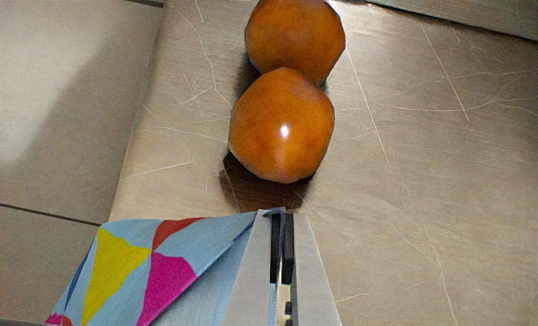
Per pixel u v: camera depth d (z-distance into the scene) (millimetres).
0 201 618
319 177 365
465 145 384
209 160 361
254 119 339
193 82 378
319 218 356
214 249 255
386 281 347
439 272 352
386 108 387
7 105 538
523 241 365
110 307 302
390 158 375
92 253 342
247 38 371
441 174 375
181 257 272
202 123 369
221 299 252
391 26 409
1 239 656
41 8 473
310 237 224
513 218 369
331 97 385
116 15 471
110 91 517
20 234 647
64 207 614
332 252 349
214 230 264
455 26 415
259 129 338
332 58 370
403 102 390
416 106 390
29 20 481
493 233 364
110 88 515
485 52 411
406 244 356
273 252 214
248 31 371
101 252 330
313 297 185
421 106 390
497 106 396
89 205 608
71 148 562
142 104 371
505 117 394
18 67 511
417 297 346
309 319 173
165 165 357
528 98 401
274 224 233
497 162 382
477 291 351
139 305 283
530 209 373
